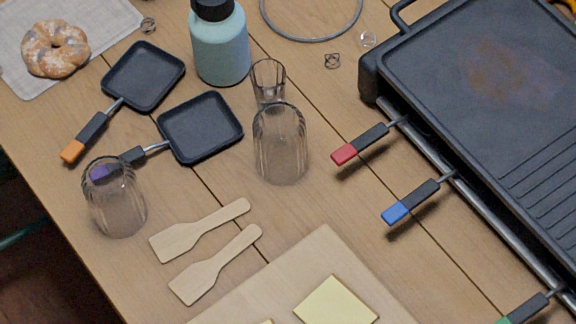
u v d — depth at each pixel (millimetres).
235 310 1274
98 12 1521
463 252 1320
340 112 1426
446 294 1295
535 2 1379
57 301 2124
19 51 1493
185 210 1364
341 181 1376
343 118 1421
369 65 1356
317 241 1314
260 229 1343
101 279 1323
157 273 1323
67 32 1474
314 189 1371
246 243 1334
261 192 1373
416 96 1320
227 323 1267
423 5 1506
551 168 1263
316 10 1510
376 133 1348
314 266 1298
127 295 1311
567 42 1350
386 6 1509
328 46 1479
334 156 1334
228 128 1418
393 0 1513
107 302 2119
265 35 1492
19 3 1534
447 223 1341
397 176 1376
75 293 2131
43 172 1400
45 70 1452
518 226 1306
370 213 1352
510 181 1257
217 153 1403
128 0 1532
